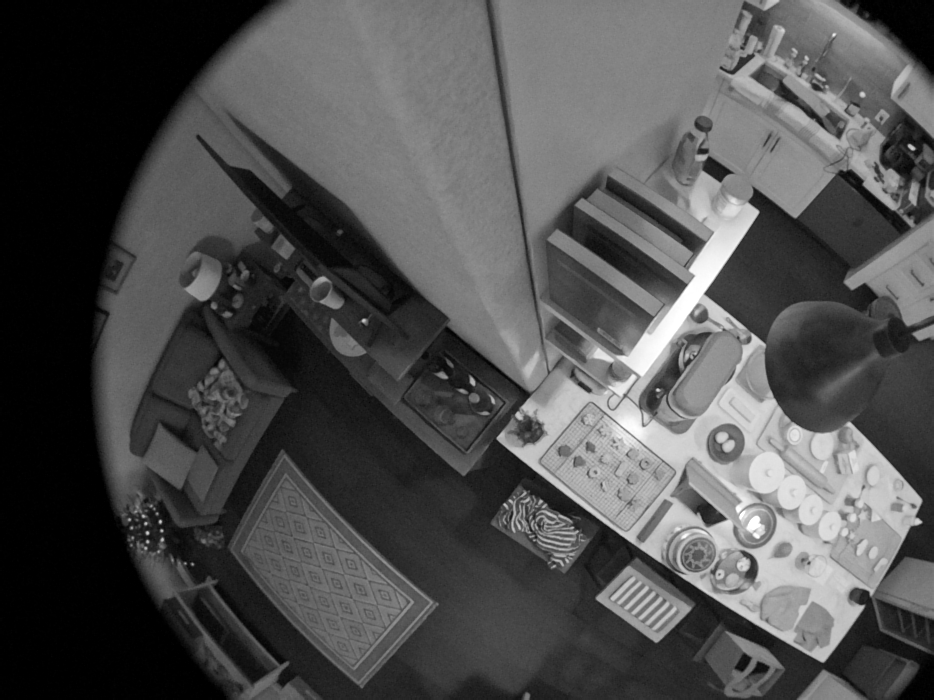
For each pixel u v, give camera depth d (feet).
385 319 3.415
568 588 7.531
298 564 7.450
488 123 1.041
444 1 0.570
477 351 5.739
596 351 3.674
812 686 6.722
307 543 7.561
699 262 2.788
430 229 1.507
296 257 4.432
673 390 4.194
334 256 3.043
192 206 5.043
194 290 5.532
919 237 5.849
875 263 7.450
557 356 4.998
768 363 1.923
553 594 7.505
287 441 8.009
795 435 4.883
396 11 0.512
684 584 7.532
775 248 8.931
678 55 1.651
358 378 5.641
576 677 7.113
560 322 3.393
